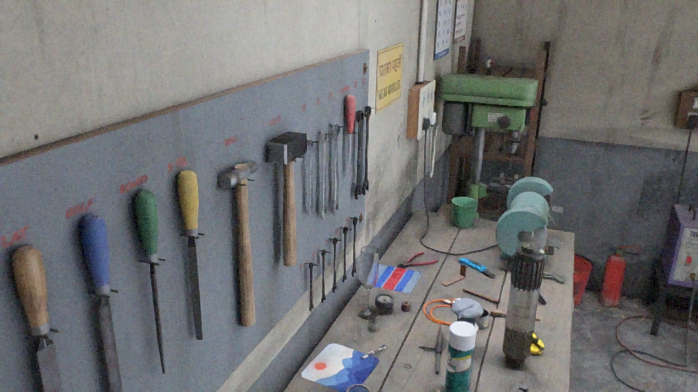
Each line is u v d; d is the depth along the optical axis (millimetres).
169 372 972
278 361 1441
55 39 691
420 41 2290
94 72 755
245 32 1087
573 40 3262
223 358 1137
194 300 987
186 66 934
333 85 1476
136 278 859
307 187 1410
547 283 1974
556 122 3433
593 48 3240
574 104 3367
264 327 1292
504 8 3335
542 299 1839
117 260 815
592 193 3489
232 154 1064
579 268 3578
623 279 3587
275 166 1234
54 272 713
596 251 3591
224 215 1067
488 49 3437
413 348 1613
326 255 1598
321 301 1568
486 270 2037
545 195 2220
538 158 3536
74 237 735
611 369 2933
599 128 3360
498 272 2042
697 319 3385
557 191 3559
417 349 1609
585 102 3343
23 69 656
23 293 651
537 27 3306
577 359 3006
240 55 1081
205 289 1041
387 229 2249
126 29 798
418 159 2585
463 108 2658
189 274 970
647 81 3198
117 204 800
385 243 2250
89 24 736
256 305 1240
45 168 679
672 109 3198
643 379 2863
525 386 1458
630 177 3386
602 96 3301
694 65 3096
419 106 2262
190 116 929
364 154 1790
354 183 1738
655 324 3198
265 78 1182
